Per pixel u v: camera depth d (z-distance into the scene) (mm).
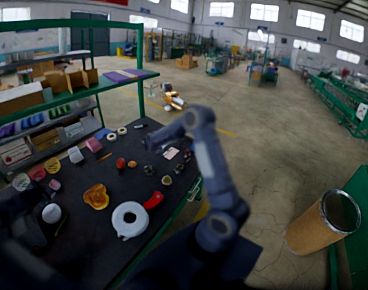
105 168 630
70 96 462
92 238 244
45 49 4988
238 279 166
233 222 247
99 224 318
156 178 666
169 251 249
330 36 12006
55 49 5623
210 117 423
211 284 84
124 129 1001
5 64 530
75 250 160
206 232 272
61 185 396
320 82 4953
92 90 566
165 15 14391
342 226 363
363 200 439
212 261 228
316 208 612
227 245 239
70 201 347
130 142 905
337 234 347
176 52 10860
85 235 240
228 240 250
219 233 247
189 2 17712
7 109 196
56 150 1125
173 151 903
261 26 15727
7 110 196
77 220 282
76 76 554
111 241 269
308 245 475
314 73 11380
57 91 463
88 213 342
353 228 315
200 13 18566
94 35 8282
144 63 8040
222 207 283
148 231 369
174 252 248
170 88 3176
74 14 6357
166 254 236
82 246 190
